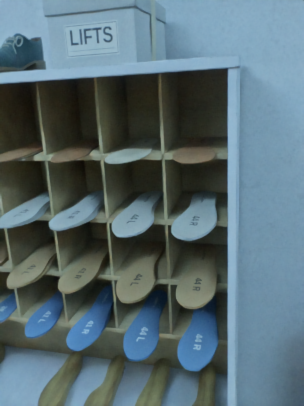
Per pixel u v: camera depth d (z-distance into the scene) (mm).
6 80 768
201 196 967
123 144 980
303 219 1036
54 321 1030
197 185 1053
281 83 957
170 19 981
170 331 954
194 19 967
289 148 995
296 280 1088
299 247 1060
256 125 1000
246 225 1080
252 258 1103
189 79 981
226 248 1055
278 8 914
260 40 943
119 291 858
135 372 1231
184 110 1006
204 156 755
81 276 923
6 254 1084
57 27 733
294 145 990
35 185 1128
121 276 922
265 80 965
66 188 1009
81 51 734
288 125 980
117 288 871
